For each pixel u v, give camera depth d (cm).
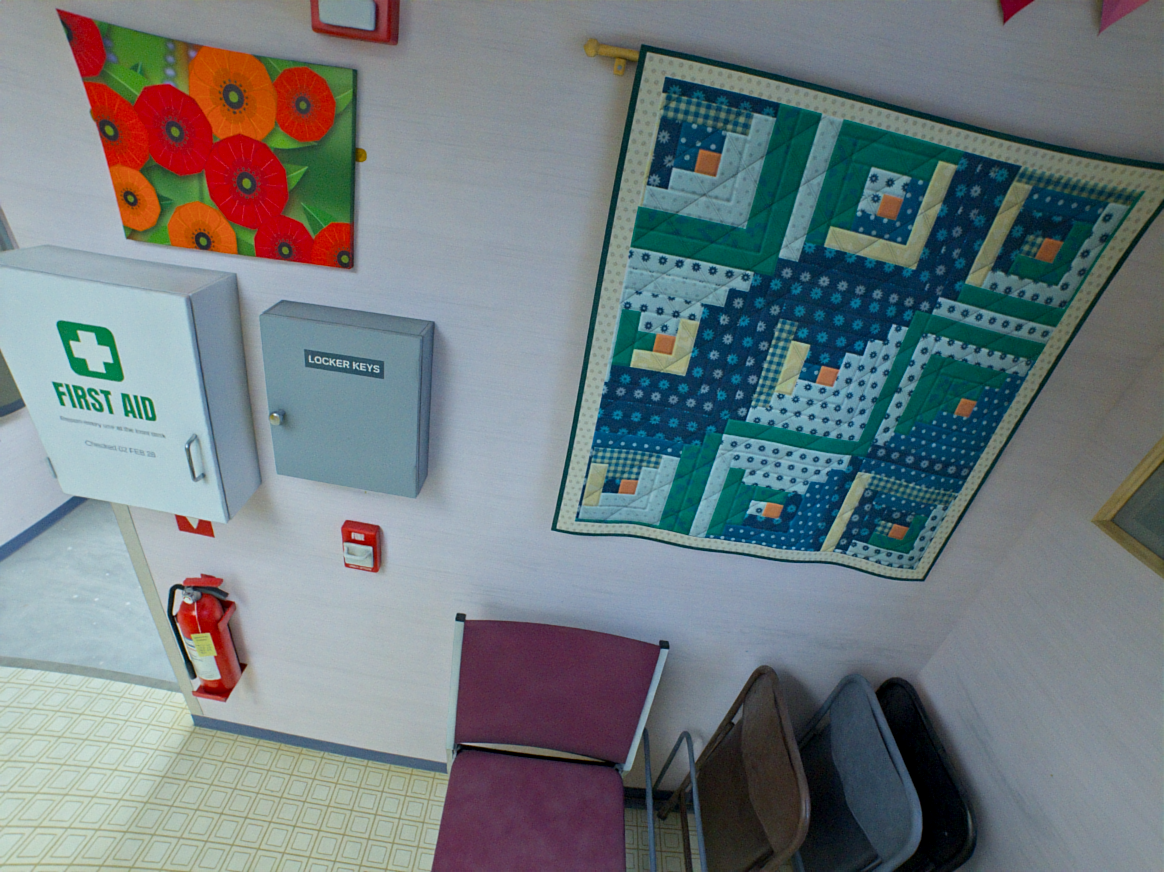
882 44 77.6
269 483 123.8
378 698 163.9
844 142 83.0
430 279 99.3
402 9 77.4
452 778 125.9
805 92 79.2
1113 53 77.5
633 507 121.8
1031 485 117.3
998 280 92.7
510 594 138.3
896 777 112.8
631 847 173.1
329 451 108.2
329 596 141.8
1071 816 102.1
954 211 87.4
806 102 80.1
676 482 117.7
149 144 85.7
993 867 115.8
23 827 148.6
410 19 78.0
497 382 109.4
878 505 119.6
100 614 206.6
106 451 102.1
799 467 113.4
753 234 91.4
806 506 118.3
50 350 91.1
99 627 201.8
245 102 82.4
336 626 147.7
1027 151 81.6
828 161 84.7
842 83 80.5
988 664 127.2
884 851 112.4
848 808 126.4
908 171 84.4
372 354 97.5
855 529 123.6
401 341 96.1
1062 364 102.5
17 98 85.0
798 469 113.6
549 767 132.1
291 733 178.1
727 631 142.9
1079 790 101.3
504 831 116.8
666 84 80.0
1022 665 117.7
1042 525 119.0
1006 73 78.8
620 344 101.9
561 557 131.5
